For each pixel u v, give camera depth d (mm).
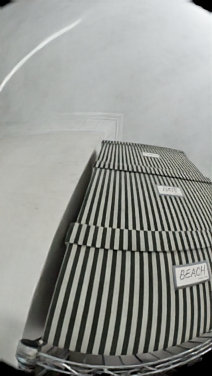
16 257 202
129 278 159
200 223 235
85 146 709
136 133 1009
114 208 278
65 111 961
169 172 407
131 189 334
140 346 56
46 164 530
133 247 199
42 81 784
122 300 129
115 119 947
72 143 753
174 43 413
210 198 308
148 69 648
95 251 199
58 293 133
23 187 395
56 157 587
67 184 418
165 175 392
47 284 210
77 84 804
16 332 64
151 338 66
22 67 667
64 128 1008
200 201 298
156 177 388
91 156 630
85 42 544
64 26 406
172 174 397
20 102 907
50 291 220
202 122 802
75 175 463
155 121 913
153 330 78
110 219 253
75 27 425
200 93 646
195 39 285
